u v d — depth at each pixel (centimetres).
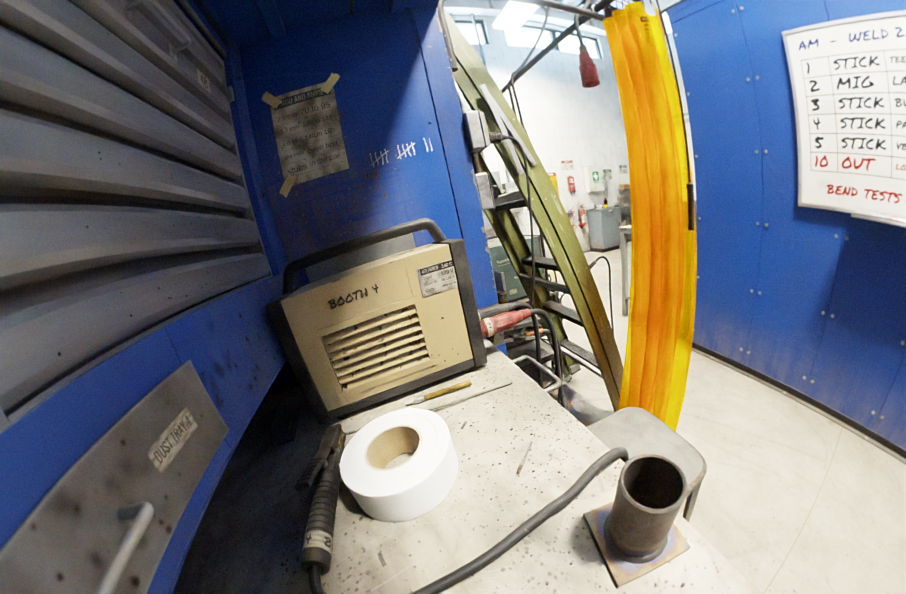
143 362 15.0
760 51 59.4
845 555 33.8
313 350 45.5
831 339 79.0
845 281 65.6
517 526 26.7
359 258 68.1
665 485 20.1
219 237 33.8
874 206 39.9
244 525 30.8
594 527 23.6
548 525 25.8
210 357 25.2
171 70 18.8
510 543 24.1
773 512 67.3
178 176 23.3
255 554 26.5
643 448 62.5
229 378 28.1
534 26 377.3
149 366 15.6
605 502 26.1
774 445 91.2
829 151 52.4
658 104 401.8
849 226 56.2
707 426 121.4
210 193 31.6
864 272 54.0
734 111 92.8
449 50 56.5
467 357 55.8
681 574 16.6
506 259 175.9
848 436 66.3
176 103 21.1
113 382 11.4
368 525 30.1
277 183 55.0
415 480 29.0
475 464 36.1
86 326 10.2
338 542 28.2
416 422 38.3
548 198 95.3
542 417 41.1
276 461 43.7
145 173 17.0
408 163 64.0
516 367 55.5
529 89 421.6
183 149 24.3
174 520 13.0
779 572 48.3
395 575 23.9
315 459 34.2
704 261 155.8
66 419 6.8
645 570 18.0
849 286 63.8
